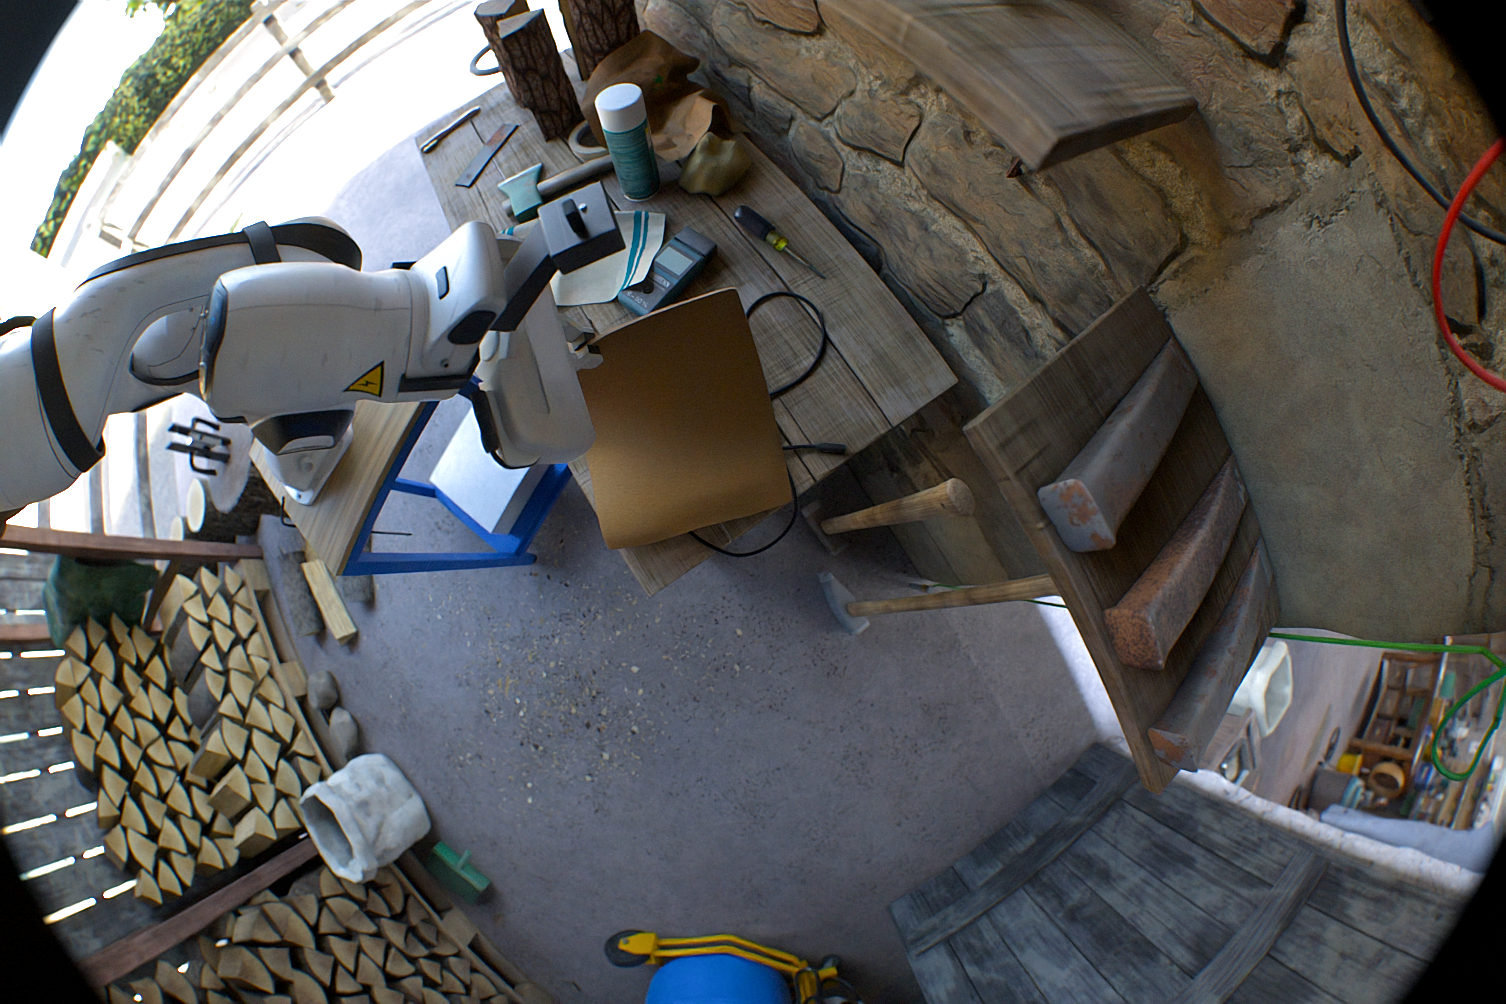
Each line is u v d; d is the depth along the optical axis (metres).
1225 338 0.230
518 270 0.249
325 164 1.550
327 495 0.547
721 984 0.926
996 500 0.728
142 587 0.693
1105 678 0.254
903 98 0.386
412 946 0.837
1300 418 0.187
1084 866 0.849
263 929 0.398
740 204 0.623
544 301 0.344
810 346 0.597
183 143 1.780
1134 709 0.238
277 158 1.581
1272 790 1.230
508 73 0.560
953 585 1.153
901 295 0.641
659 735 1.284
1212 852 0.551
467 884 1.168
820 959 1.173
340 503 0.547
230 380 0.133
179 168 0.938
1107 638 0.244
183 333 0.213
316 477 0.541
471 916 1.146
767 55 0.483
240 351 0.132
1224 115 0.130
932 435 0.831
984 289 0.495
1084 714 1.308
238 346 0.130
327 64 1.360
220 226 1.519
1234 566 0.252
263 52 1.950
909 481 1.057
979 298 0.511
